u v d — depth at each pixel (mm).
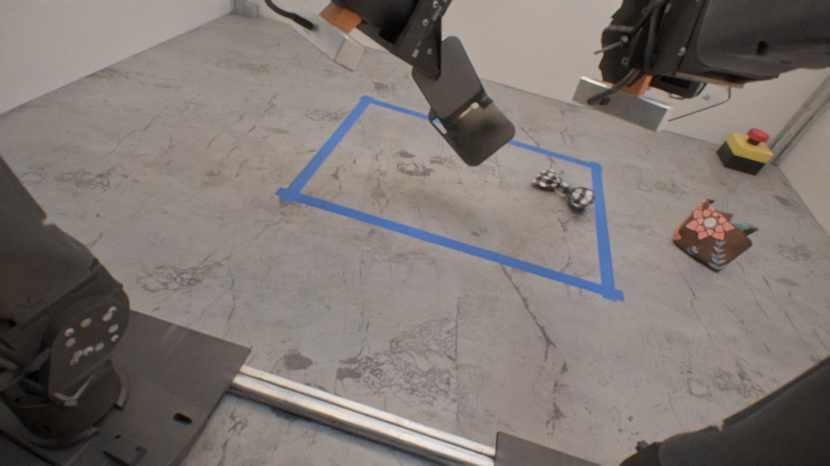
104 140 645
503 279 586
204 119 731
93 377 300
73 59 729
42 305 251
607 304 587
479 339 507
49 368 267
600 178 828
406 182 706
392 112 869
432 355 480
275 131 744
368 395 434
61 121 659
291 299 500
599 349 529
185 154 655
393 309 516
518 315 544
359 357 462
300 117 792
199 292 485
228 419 394
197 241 537
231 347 416
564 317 556
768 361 565
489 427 432
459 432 423
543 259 630
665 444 251
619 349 534
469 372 473
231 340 450
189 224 555
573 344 527
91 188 570
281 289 508
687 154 974
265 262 533
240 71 877
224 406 401
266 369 434
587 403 472
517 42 1005
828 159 876
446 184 722
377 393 437
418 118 871
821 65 235
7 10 615
